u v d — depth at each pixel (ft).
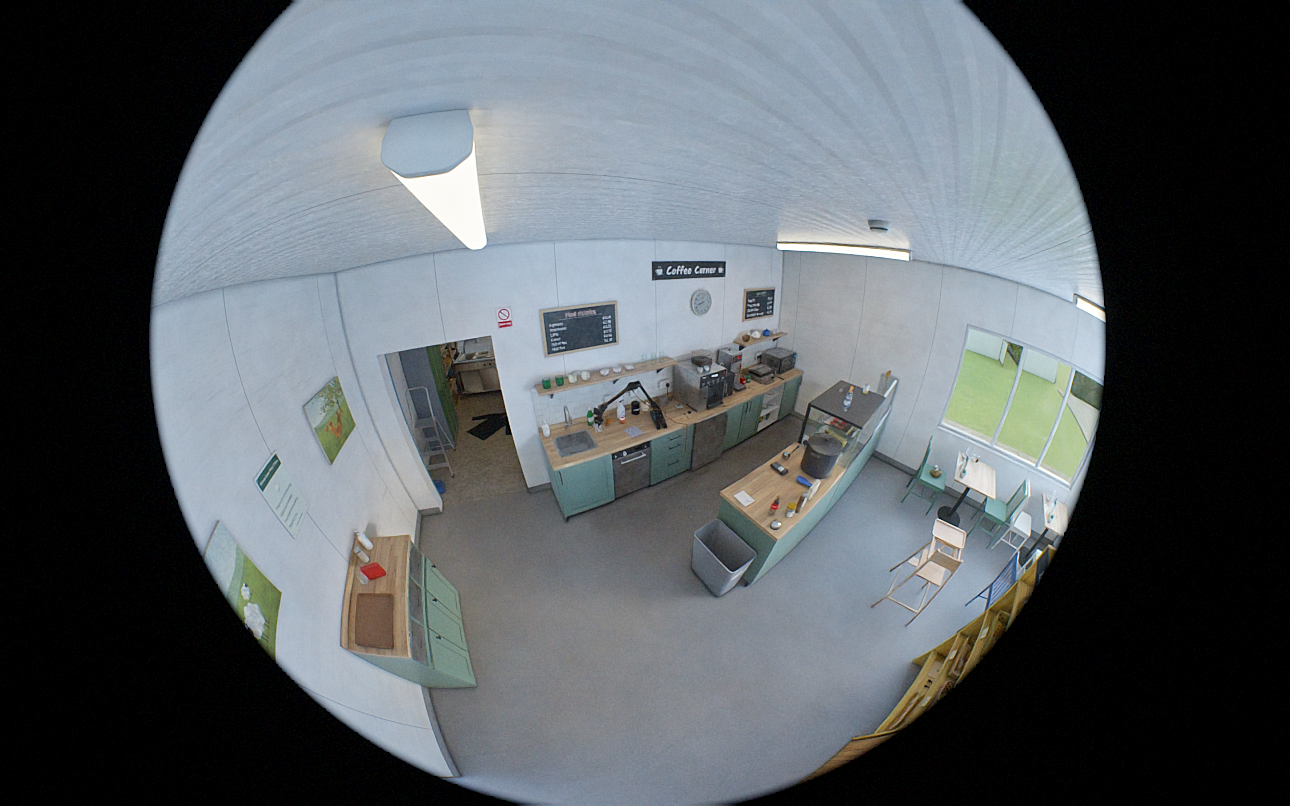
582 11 0.388
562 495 8.458
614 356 10.425
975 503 4.240
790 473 6.936
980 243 1.721
